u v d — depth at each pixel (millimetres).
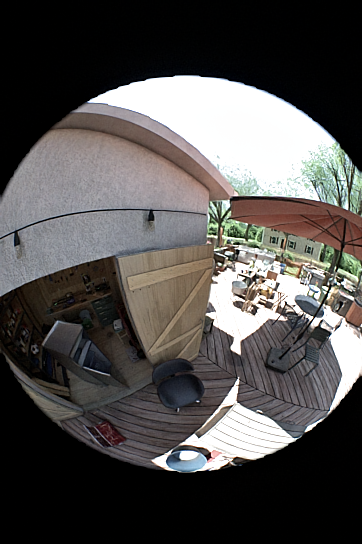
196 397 847
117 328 1771
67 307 1501
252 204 550
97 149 256
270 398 839
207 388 1270
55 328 850
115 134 249
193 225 946
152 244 744
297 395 627
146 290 743
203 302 1227
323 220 782
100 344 1802
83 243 441
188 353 1525
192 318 1208
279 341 1915
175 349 1246
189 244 987
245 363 1618
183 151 459
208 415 818
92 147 227
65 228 345
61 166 172
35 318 1111
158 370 992
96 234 478
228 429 379
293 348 1621
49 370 596
